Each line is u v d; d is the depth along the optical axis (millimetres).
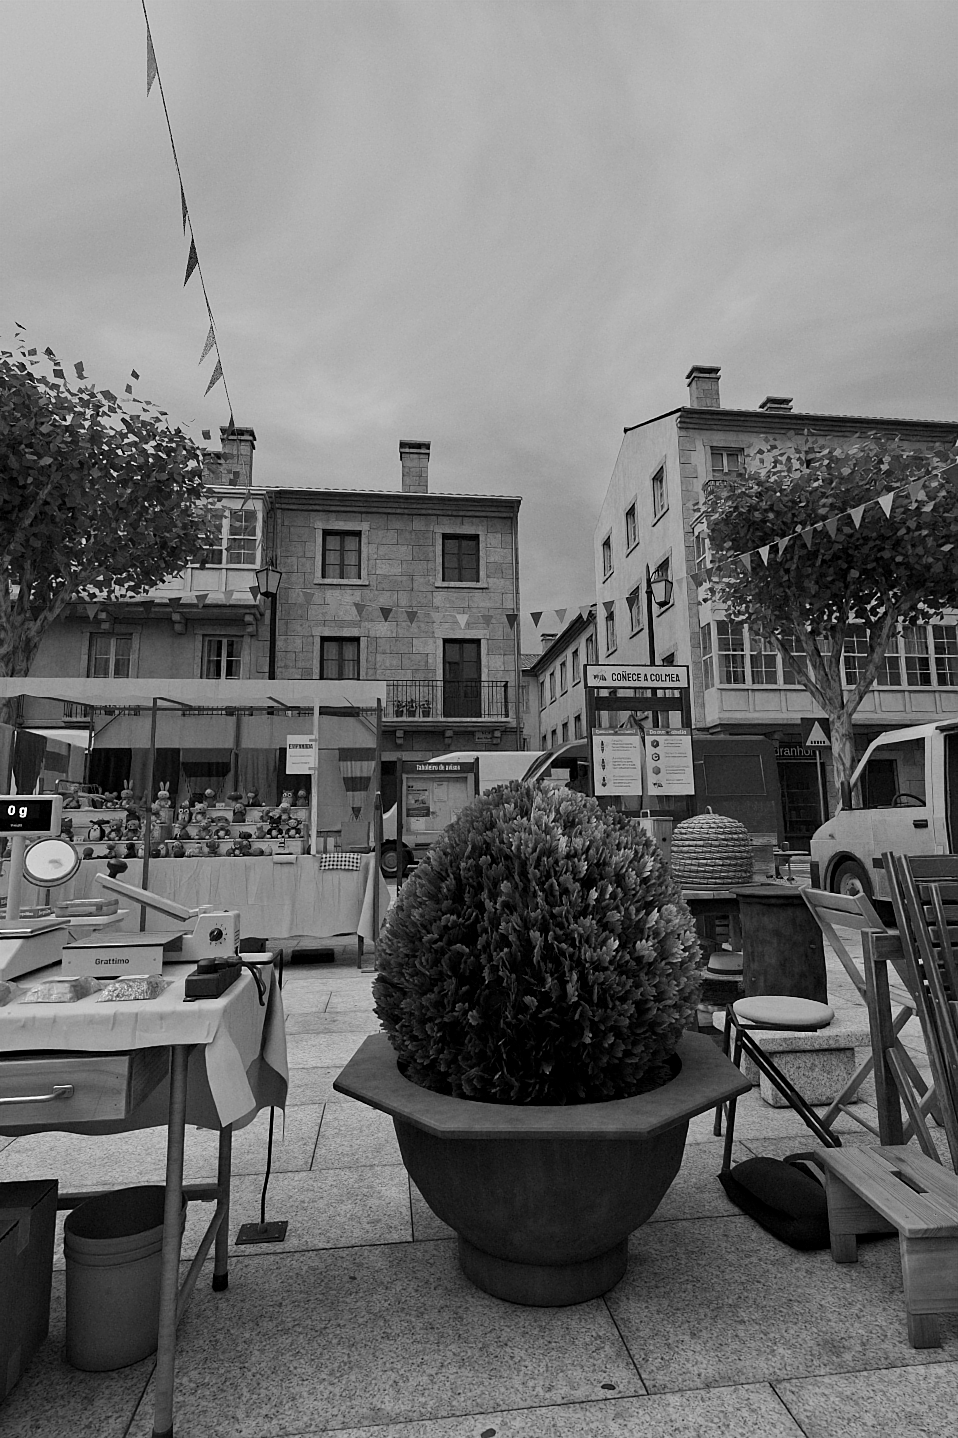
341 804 8327
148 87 3588
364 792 8278
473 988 1668
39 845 5326
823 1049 2823
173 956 1762
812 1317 1589
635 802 4781
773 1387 1393
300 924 5680
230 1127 1774
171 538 12912
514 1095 1598
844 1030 2833
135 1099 1315
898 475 13462
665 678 4881
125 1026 1302
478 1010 1633
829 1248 1848
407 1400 1374
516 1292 1645
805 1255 1819
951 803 6573
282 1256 1849
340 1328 1577
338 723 8464
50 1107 1263
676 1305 1636
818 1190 1935
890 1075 2100
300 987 5085
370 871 5785
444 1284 1724
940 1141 2460
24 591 11938
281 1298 1682
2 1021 1280
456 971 1694
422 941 1706
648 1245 1873
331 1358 1487
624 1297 1667
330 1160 2387
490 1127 1446
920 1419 1311
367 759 8332
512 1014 1585
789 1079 2783
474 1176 1564
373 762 8321
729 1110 2242
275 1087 1951
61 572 12993
